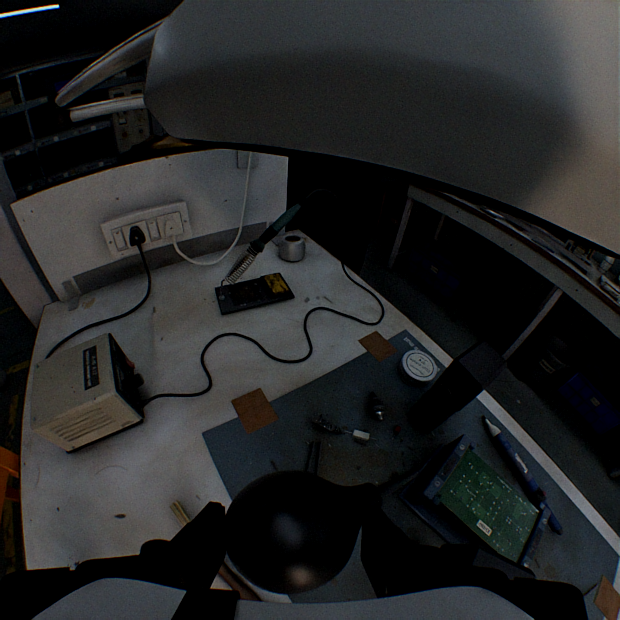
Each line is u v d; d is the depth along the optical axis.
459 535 0.203
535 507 0.182
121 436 0.278
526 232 1.111
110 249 0.434
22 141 1.446
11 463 0.197
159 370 0.365
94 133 2.081
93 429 0.243
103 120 1.795
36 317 0.475
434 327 1.621
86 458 0.243
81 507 0.195
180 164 0.443
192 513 0.226
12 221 0.338
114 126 1.909
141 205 0.450
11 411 0.847
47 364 0.243
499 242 1.187
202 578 0.057
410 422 0.331
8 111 1.092
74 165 1.931
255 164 0.528
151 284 0.519
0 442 0.708
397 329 0.471
